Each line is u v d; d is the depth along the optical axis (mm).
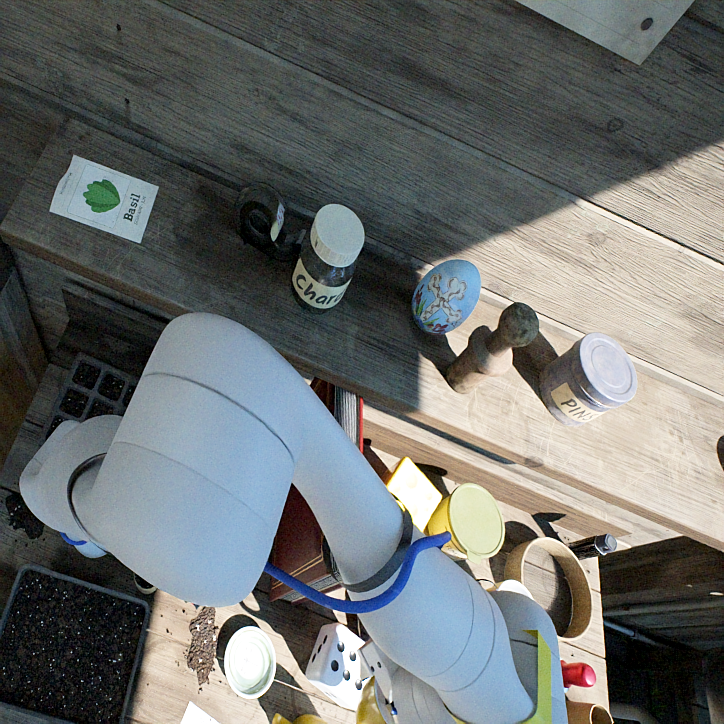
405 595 265
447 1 416
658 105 428
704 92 411
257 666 811
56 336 1137
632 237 529
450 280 535
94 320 959
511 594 364
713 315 573
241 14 474
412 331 610
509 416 592
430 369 594
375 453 1016
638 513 598
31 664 720
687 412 657
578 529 1024
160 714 766
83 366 906
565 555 981
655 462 613
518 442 581
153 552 178
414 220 596
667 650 1694
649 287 570
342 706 801
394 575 264
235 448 191
